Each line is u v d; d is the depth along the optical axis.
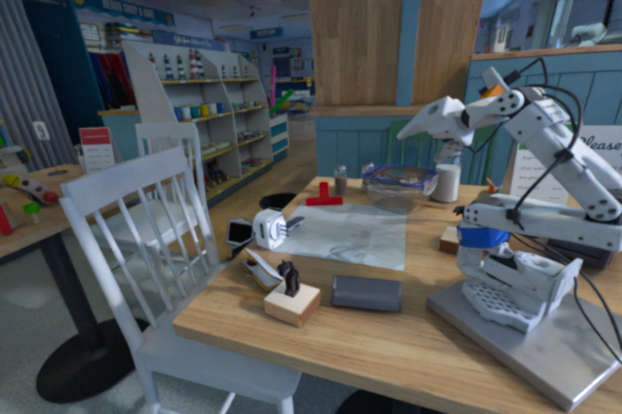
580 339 0.336
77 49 3.102
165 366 0.735
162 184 1.085
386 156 1.247
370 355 0.352
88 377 1.168
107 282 0.669
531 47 4.934
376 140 1.351
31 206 0.742
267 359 0.375
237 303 0.449
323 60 1.385
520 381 0.313
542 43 4.855
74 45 3.095
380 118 1.304
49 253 1.049
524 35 5.329
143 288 1.702
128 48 2.127
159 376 1.173
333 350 0.361
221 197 2.922
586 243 0.294
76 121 3.513
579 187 0.287
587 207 0.286
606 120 1.056
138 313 1.512
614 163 1.091
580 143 0.309
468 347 0.354
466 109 0.361
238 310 0.435
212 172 3.022
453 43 1.192
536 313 0.350
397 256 0.541
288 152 4.762
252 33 7.073
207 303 0.452
